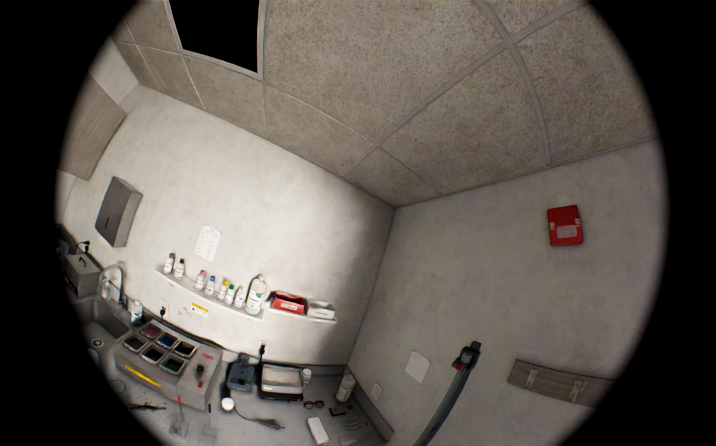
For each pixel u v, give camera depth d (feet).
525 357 0.608
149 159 1.265
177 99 1.550
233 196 2.329
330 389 1.949
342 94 1.488
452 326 1.560
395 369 1.797
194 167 1.916
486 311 1.295
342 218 3.414
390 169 2.658
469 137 1.448
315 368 2.328
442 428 0.610
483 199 2.010
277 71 1.253
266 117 2.123
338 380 2.308
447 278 2.039
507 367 0.691
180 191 1.724
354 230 3.514
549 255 0.904
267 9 0.537
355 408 1.534
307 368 2.248
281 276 2.570
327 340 2.704
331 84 1.380
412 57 0.901
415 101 1.324
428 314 1.985
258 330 2.079
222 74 1.210
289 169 2.974
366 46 0.906
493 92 0.860
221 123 2.247
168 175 1.569
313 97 1.600
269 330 2.188
